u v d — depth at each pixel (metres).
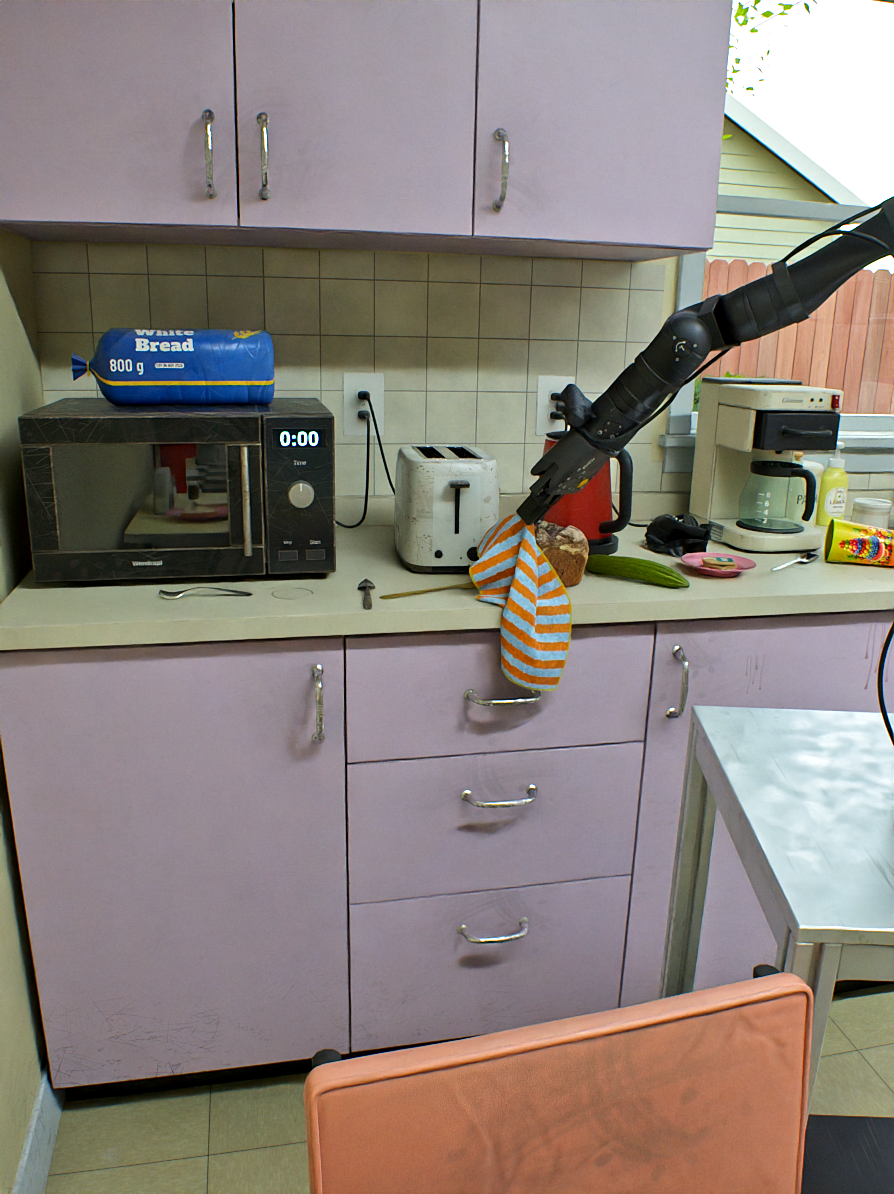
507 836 1.513
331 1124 0.616
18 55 1.290
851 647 1.551
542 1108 0.657
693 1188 0.706
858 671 1.569
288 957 1.493
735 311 1.136
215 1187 1.410
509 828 1.510
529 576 1.358
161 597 1.381
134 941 1.426
